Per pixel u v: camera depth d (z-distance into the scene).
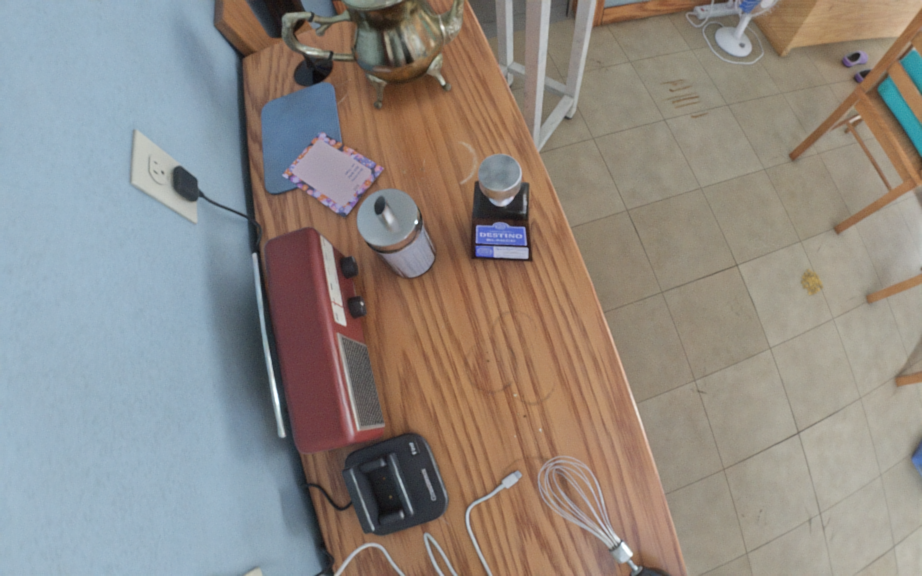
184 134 0.499
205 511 0.345
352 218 0.609
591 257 1.448
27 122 0.244
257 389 0.520
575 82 1.370
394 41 0.531
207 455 0.380
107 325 0.303
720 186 1.468
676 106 1.563
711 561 1.167
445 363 0.548
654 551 0.467
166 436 0.333
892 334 1.265
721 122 1.531
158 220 0.410
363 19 0.503
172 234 0.431
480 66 0.655
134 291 0.348
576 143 1.557
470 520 0.499
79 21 0.310
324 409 0.420
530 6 0.828
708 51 1.620
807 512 1.162
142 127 0.409
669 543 0.467
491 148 0.616
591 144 1.551
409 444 0.510
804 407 1.251
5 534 0.154
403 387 0.546
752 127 1.515
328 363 0.431
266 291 0.596
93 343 0.282
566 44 1.678
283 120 0.661
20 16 0.230
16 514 0.168
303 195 0.627
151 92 0.436
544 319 0.550
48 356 0.234
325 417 0.418
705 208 1.453
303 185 0.624
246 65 0.711
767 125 1.513
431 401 0.538
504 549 0.486
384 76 0.581
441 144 0.625
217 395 0.432
